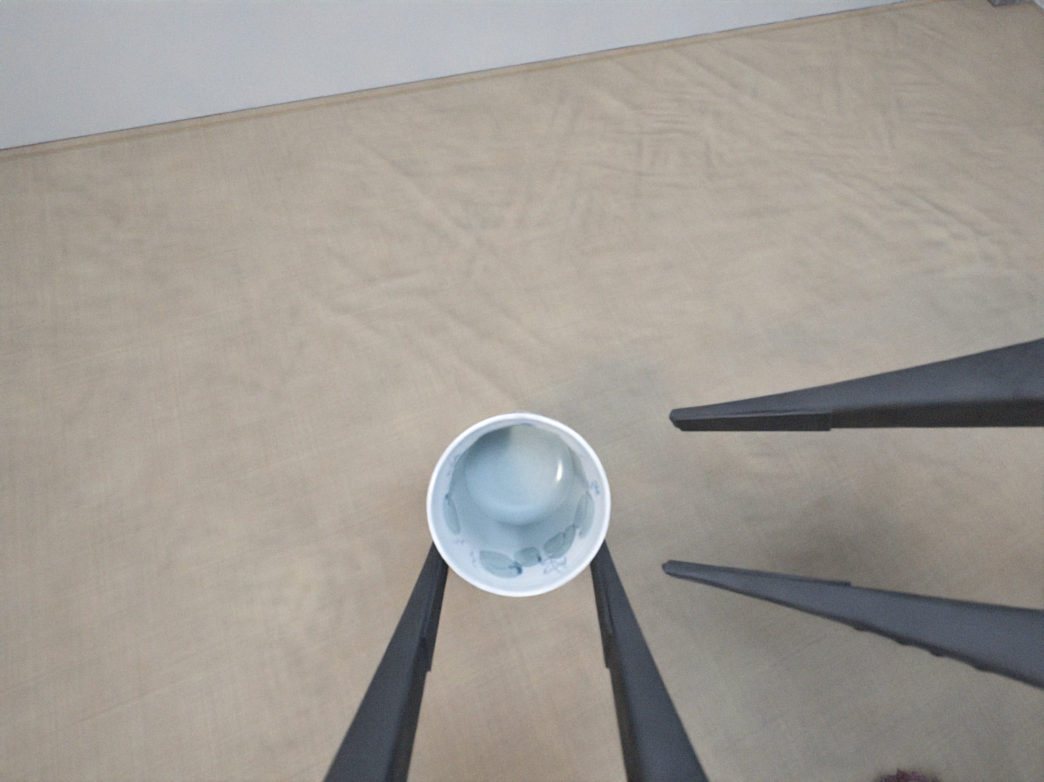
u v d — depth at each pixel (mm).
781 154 460
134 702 246
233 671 255
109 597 262
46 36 313
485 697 264
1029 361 134
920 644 121
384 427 315
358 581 279
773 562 311
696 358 362
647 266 390
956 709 290
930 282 419
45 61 324
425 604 159
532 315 360
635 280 383
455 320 351
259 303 338
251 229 360
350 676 261
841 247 423
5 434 287
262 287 343
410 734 133
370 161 398
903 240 435
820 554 316
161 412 302
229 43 356
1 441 285
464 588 284
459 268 368
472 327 350
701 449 335
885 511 333
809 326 386
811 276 406
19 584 259
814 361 374
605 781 256
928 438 359
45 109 349
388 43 400
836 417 161
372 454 307
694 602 296
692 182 432
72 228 343
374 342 337
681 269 393
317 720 252
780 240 418
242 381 315
